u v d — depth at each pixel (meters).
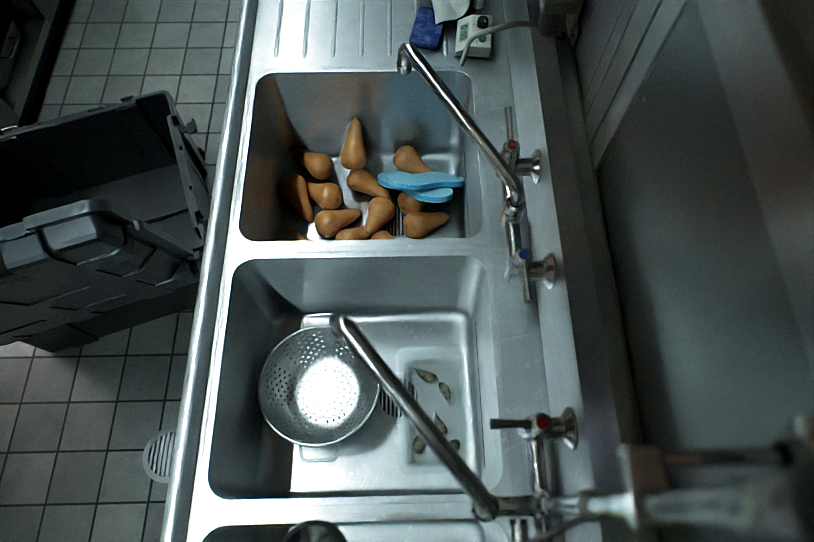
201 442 0.852
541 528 0.700
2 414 1.734
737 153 0.465
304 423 1.132
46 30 2.204
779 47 0.372
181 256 1.373
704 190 0.518
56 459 1.683
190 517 0.810
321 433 1.117
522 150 1.057
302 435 1.097
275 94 1.211
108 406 1.748
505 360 0.911
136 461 1.683
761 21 0.386
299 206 1.321
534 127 0.954
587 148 0.835
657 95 0.612
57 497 1.640
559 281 0.811
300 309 1.235
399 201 1.328
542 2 0.842
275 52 1.173
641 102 0.654
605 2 0.766
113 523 1.613
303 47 1.181
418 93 1.223
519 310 0.946
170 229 1.997
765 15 0.384
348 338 0.559
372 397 1.124
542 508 0.626
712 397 0.510
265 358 1.176
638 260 0.670
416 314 1.254
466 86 1.186
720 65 0.481
